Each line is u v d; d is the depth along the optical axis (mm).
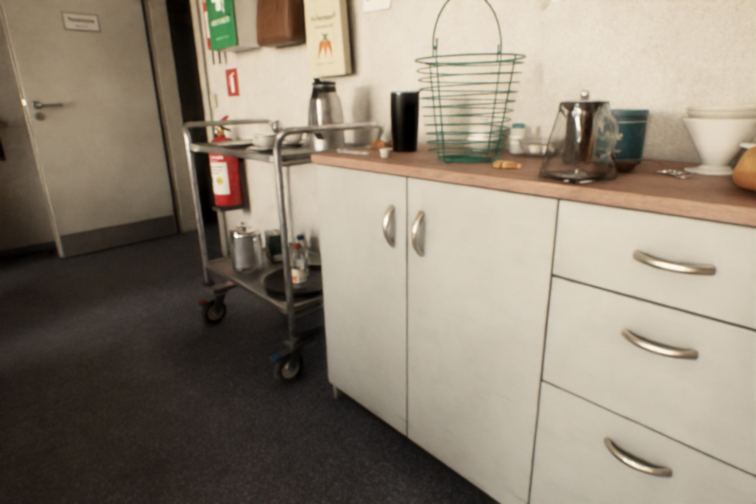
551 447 999
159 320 2355
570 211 852
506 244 972
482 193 989
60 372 1918
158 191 3722
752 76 970
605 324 849
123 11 3304
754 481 723
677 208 715
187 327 2273
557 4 1234
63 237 3314
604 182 857
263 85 2439
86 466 1414
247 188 2840
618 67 1157
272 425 1570
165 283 2838
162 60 3551
